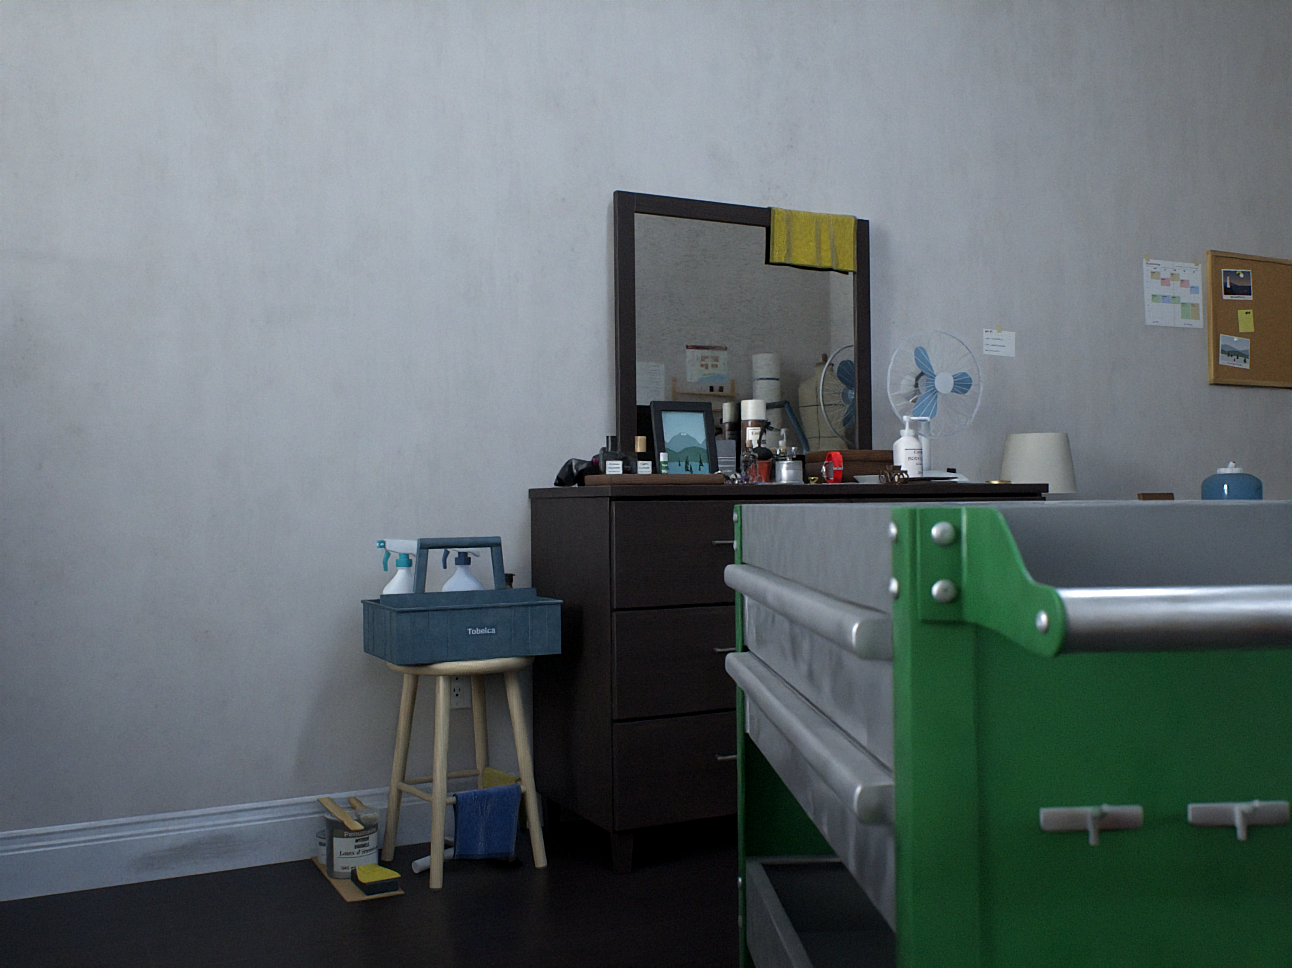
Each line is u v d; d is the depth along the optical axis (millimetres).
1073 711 640
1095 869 640
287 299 2721
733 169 3257
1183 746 643
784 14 3339
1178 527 644
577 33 3053
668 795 2603
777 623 1096
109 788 2542
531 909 2358
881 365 3475
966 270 3624
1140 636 513
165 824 2583
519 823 2701
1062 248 3803
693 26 3207
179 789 2604
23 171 2482
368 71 2810
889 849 706
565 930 2240
